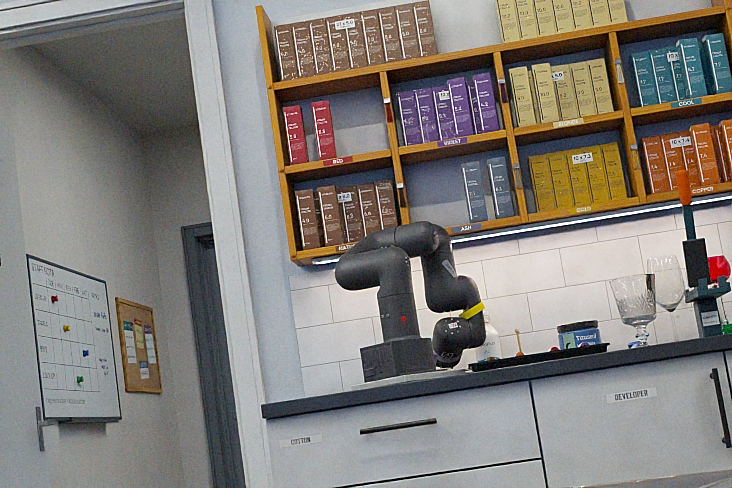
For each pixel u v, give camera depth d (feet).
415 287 10.246
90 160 19.402
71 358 16.832
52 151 17.613
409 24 10.221
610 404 8.000
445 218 10.304
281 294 10.378
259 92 10.642
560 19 10.090
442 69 10.291
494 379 8.042
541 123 9.999
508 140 9.913
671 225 10.105
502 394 8.078
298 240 10.201
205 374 22.172
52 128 17.779
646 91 10.057
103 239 19.418
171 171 22.808
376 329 10.230
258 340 10.344
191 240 22.541
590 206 9.772
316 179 10.450
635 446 7.948
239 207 10.477
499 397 8.077
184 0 10.827
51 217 17.112
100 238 19.266
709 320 8.934
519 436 8.030
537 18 10.115
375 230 10.122
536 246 10.192
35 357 13.686
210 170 10.542
